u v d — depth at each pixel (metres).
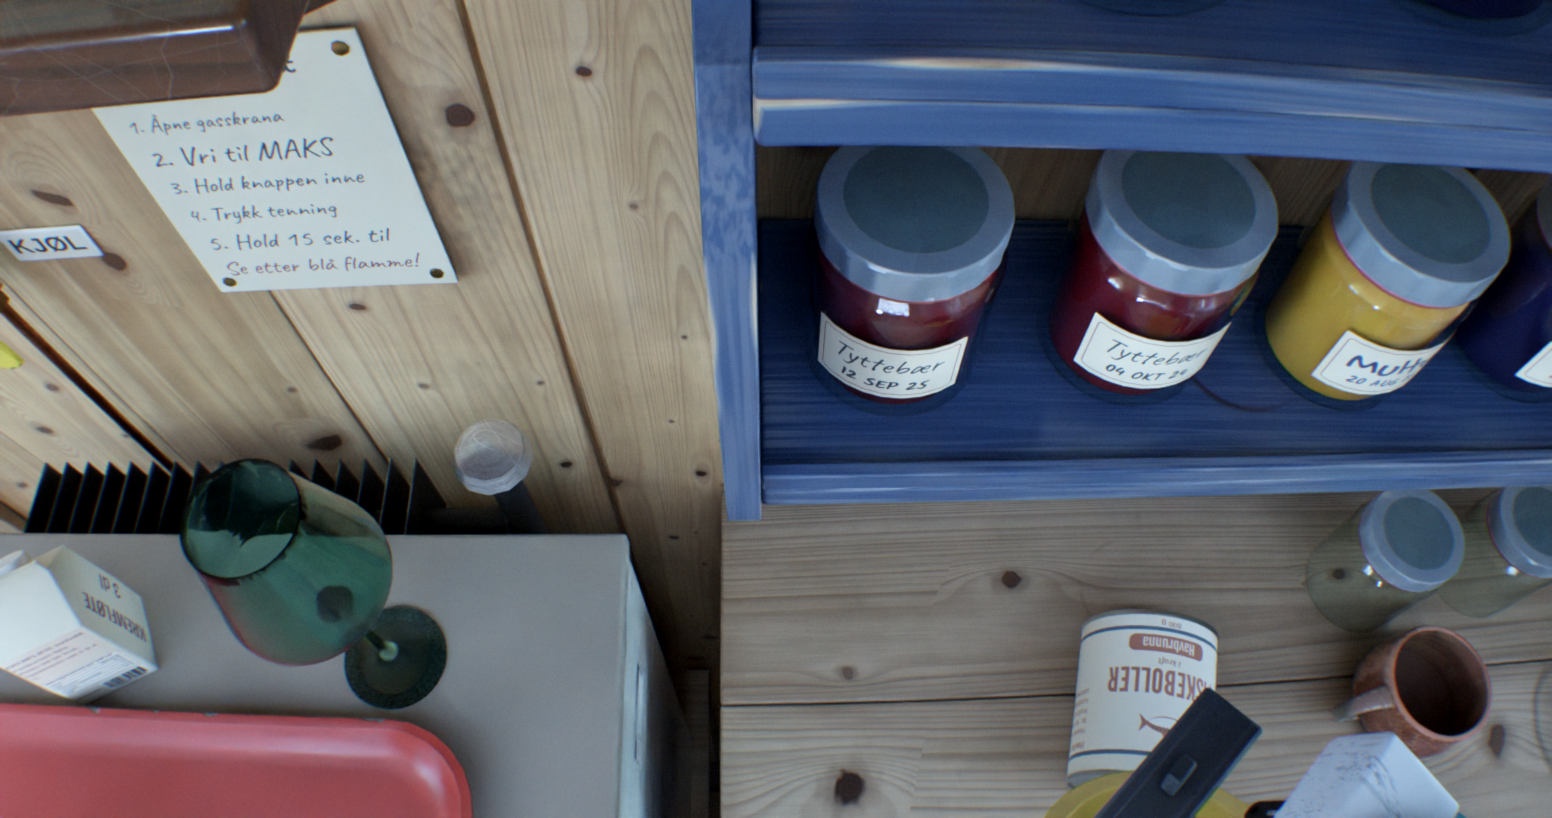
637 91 0.477
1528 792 0.732
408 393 0.717
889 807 0.735
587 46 0.451
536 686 0.622
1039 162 0.525
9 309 0.573
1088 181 0.537
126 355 0.660
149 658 0.610
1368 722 0.729
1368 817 0.296
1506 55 0.287
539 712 0.615
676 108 0.487
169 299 0.606
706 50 0.272
